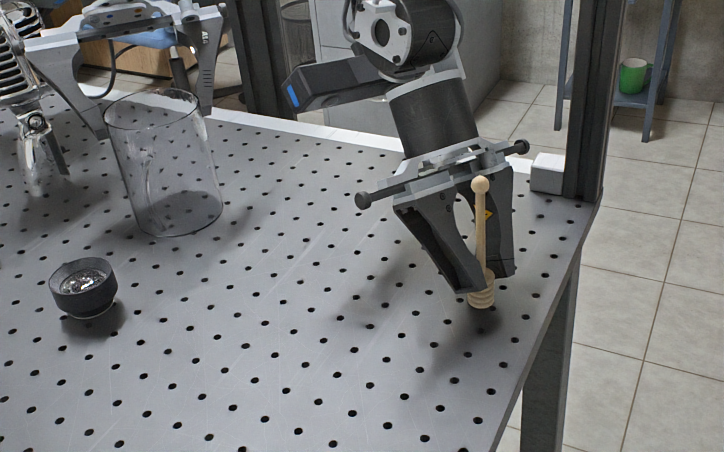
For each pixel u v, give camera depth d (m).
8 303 0.609
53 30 0.640
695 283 1.925
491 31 2.783
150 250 0.655
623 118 2.669
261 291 0.596
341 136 0.809
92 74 3.379
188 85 2.791
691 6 2.568
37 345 0.565
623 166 2.408
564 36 2.437
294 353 0.536
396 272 0.603
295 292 0.592
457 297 0.572
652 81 2.395
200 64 0.653
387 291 0.584
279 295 0.590
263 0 0.927
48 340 0.569
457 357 0.520
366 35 0.538
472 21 2.568
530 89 2.923
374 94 0.611
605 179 2.354
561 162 0.671
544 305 0.558
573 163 0.650
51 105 0.921
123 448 0.479
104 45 3.291
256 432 0.480
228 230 0.671
